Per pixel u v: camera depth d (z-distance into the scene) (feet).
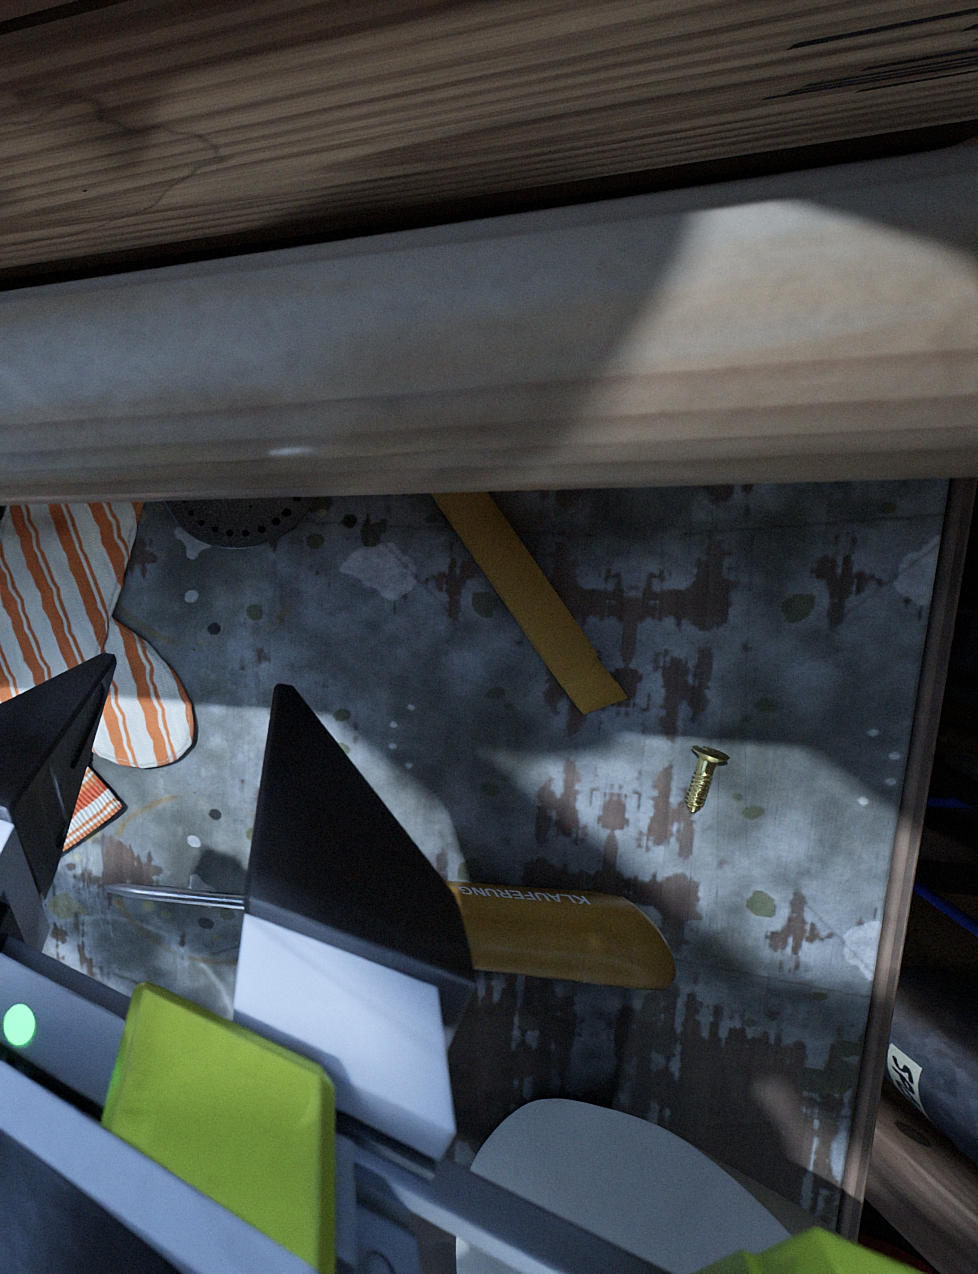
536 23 0.377
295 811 0.295
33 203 0.592
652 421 0.215
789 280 0.192
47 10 0.370
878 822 0.607
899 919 0.614
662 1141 0.597
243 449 0.258
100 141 0.487
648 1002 0.686
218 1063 0.203
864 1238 2.289
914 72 0.442
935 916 2.301
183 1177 0.181
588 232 0.215
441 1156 0.201
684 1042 0.682
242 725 0.772
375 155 0.532
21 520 0.800
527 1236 0.200
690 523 0.617
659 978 0.579
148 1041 0.213
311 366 0.236
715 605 0.620
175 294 0.257
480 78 0.429
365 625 0.715
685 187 0.629
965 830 2.599
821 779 0.615
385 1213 0.244
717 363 0.201
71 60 0.389
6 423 0.277
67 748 0.391
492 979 0.729
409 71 0.417
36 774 0.347
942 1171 1.412
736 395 0.205
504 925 0.632
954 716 1.729
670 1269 0.551
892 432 0.203
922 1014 2.199
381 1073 0.204
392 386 0.229
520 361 0.216
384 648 0.713
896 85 0.458
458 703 0.699
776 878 0.637
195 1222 0.172
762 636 0.613
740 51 0.414
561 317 0.211
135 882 0.843
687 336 0.201
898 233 0.187
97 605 0.786
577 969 0.607
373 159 0.539
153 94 0.429
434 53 0.400
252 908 0.254
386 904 0.241
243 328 0.241
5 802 0.325
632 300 0.204
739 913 0.651
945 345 0.185
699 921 0.662
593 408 0.217
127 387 0.257
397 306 0.226
